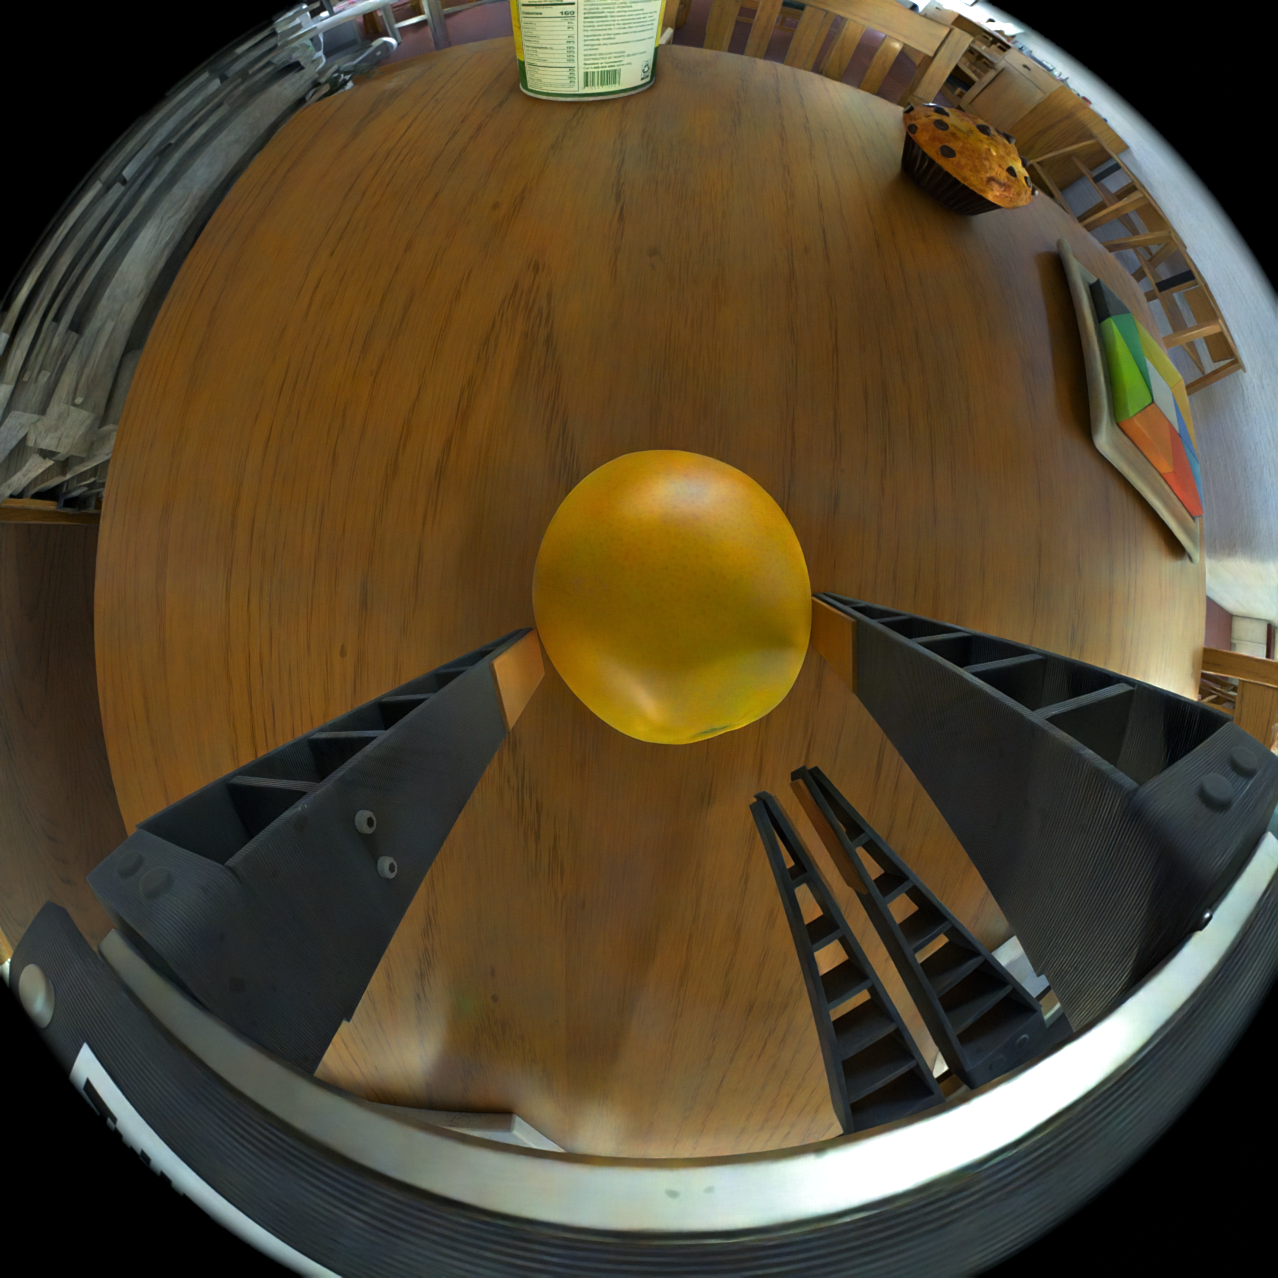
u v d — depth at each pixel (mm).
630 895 159
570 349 141
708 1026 169
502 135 125
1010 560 158
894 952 83
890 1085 71
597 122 128
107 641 133
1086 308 130
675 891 160
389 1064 164
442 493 143
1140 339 127
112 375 138
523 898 157
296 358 132
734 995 168
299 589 142
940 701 52
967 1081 57
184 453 131
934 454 152
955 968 74
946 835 167
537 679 114
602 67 98
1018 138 544
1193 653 181
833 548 153
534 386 142
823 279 143
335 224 125
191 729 142
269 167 108
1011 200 99
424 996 159
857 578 154
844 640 88
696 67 122
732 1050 172
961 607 158
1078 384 154
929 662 55
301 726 146
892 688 68
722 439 147
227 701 143
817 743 158
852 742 159
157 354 120
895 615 82
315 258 127
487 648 100
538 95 120
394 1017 160
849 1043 71
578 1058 167
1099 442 149
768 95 128
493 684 90
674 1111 177
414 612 146
